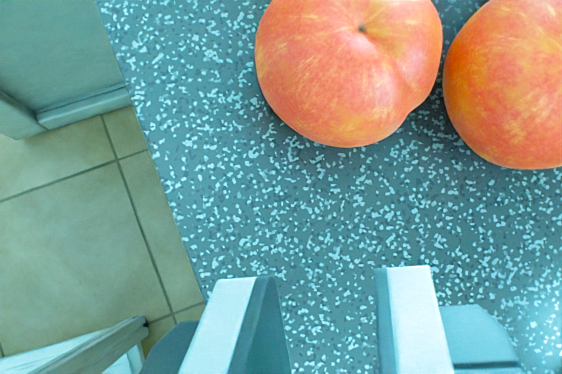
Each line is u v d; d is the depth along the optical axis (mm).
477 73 248
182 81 301
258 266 294
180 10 305
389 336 58
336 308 294
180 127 299
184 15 305
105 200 1182
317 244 297
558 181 307
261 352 65
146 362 66
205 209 295
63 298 1158
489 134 257
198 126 299
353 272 296
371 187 301
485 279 300
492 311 298
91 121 1197
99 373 763
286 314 292
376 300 64
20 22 777
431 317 60
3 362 1007
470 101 255
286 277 294
